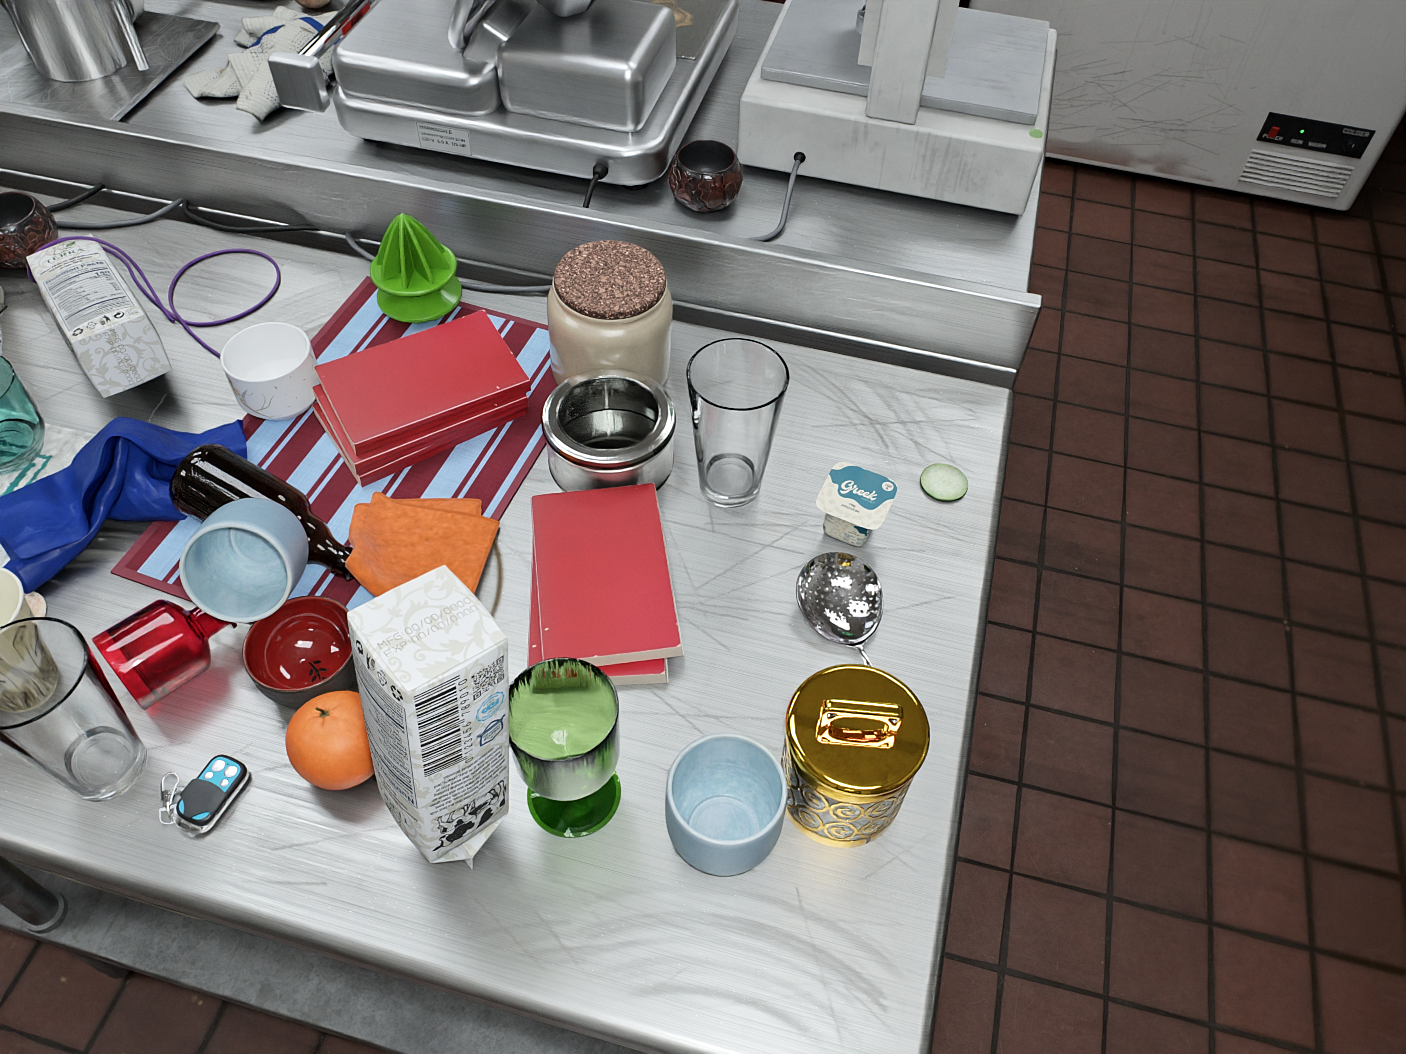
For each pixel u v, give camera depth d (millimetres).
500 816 771
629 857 811
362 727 803
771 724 883
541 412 1087
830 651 928
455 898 788
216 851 803
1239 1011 1610
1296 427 2372
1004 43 1339
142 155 1238
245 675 895
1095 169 2959
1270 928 1689
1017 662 1977
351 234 1249
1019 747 1871
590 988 752
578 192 1320
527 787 843
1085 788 1827
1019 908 1698
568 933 775
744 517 1016
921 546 1001
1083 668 1973
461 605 635
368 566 920
